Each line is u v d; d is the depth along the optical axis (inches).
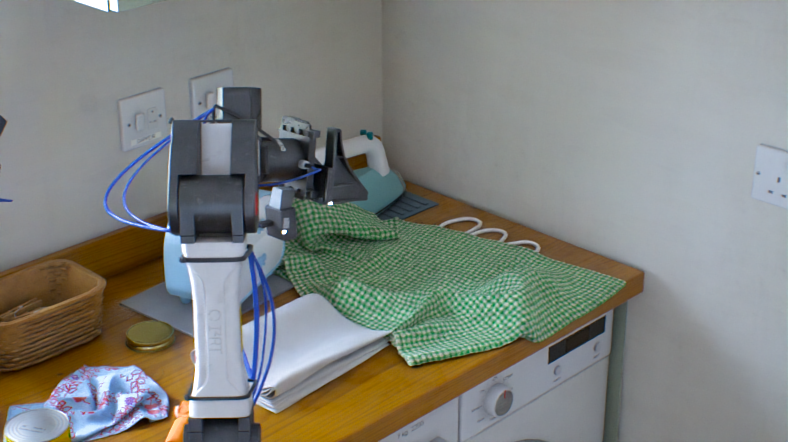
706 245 85.87
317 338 80.12
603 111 88.40
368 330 81.02
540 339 81.32
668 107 84.75
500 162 96.16
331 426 72.78
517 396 86.13
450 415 81.57
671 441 92.74
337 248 90.39
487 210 98.46
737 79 80.72
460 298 83.09
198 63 89.39
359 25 98.82
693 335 88.71
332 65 98.09
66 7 81.07
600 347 91.25
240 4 90.43
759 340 85.19
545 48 90.22
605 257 90.72
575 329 84.86
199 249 57.49
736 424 88.43
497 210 97.76
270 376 76.02
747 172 82.16
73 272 82.53
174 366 78.37
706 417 89.99
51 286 83.12
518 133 94.16
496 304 81.67
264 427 72.71
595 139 89.56
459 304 83.08
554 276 86.28
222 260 57.56
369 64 100.75
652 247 88.93
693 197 85.47
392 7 99.12
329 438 71.77
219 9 89.31
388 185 96.87
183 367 78.26
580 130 90.22
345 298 83.57
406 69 100.02
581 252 91.41
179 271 82.42
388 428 74.28
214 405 58.96
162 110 87.91
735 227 83.94
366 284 83.83
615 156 88.82
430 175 101.58
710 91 82.27
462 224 95.42
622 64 86.22
